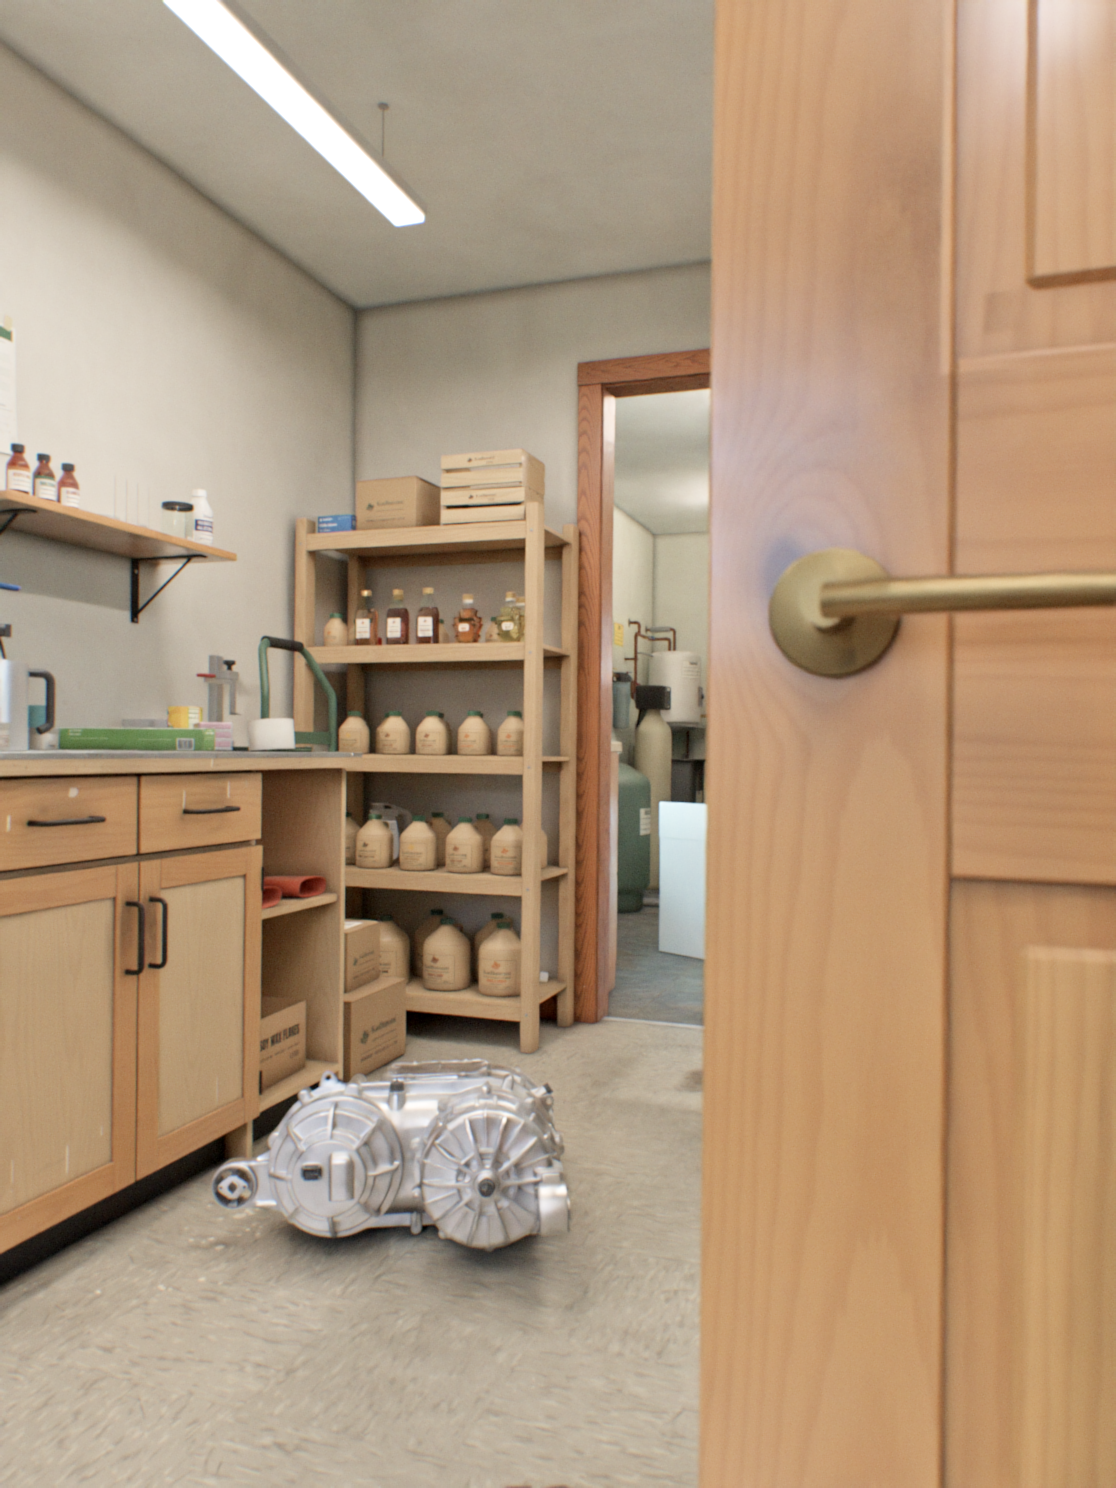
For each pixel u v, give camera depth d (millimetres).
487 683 3637
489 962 3242
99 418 2653
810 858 532
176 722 2481
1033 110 505
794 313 535
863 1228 524
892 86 521
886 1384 520
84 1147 1849
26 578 2447
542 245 3299
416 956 3522
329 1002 2668
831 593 476
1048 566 498
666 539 7691
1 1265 1773
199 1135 2127
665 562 7693
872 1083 523
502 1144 1809
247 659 3228
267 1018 2455
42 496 2235
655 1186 2199
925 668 515
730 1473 544
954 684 511
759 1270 540
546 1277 1816
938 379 514
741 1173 543
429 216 3126
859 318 525
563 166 2850
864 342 525
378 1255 1888
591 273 3489
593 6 2235
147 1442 1375
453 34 2328
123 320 2727
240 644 3195
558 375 3558
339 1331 1641
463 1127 1809
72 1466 1328
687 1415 1443
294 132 2706
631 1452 1366
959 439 510
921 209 516
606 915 3590
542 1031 3397
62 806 1789
